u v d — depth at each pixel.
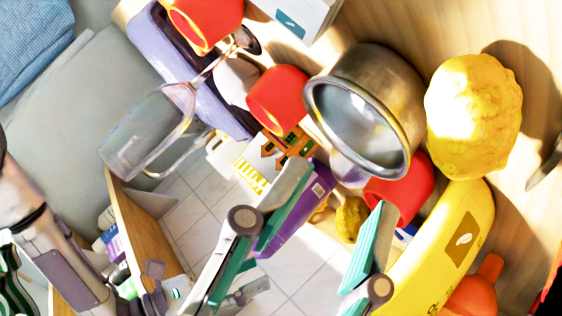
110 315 0.351
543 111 0.079
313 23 0.200
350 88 0.173
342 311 0.103
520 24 0.074
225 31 0.308
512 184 0.133
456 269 0.152
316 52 0.281
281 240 0.479
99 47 1.123
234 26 0.311
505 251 0.163
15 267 0.409
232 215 0.121
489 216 0.157
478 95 0.089
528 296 0.098
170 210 1.119
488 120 0.086
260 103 0.321
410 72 0.171
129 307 0.398
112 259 0.870
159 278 0.382
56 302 0.705
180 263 0.879
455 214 0.168
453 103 0.101
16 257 0.418
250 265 0.442
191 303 0.098
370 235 0.118
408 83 0.168
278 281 0.626
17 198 0.299
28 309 0.354
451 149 0.102
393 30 0.177
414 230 0.303
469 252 0.154
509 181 0.136
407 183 0.222
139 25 0.519
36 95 1.135
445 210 0.177
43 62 1.378
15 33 1.291
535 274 0.093
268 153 0.459
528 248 0.116
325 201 0.585
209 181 1.099
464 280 0.184
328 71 0.200
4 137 0.333
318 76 0.199
